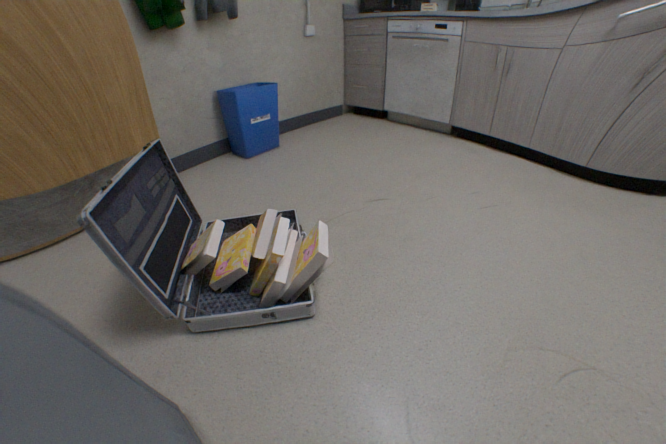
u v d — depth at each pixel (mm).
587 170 1295
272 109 1510
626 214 993
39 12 676
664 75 957
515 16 1137
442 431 417
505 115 1467
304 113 2031
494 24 1227
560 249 816
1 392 138
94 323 609
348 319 653
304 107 2003
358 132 1911
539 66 1183
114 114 917
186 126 1370
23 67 688
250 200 1144
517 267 763
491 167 1407
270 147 1638
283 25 1522
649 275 690
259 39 1453
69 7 702
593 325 558
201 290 723
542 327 575
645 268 715
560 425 398
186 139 1404
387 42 1759
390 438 418
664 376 467
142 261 524
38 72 706
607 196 1142
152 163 678
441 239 895
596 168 1208
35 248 864
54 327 202
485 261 796
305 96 1961
